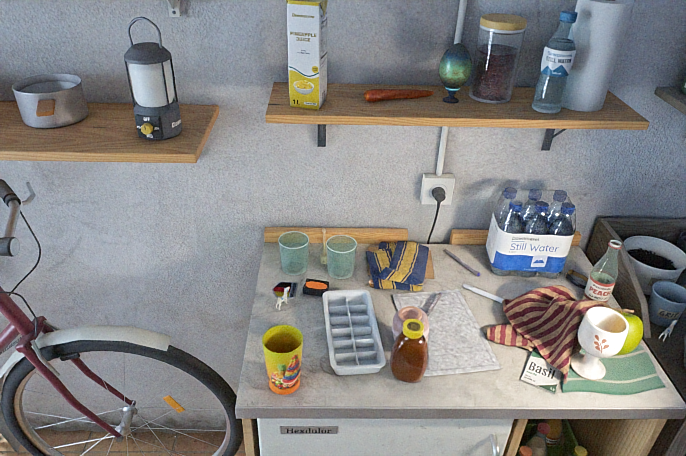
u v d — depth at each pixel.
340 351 1.205
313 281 1.388
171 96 1.154
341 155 1.460
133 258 1.631
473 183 1.513
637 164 1.493
